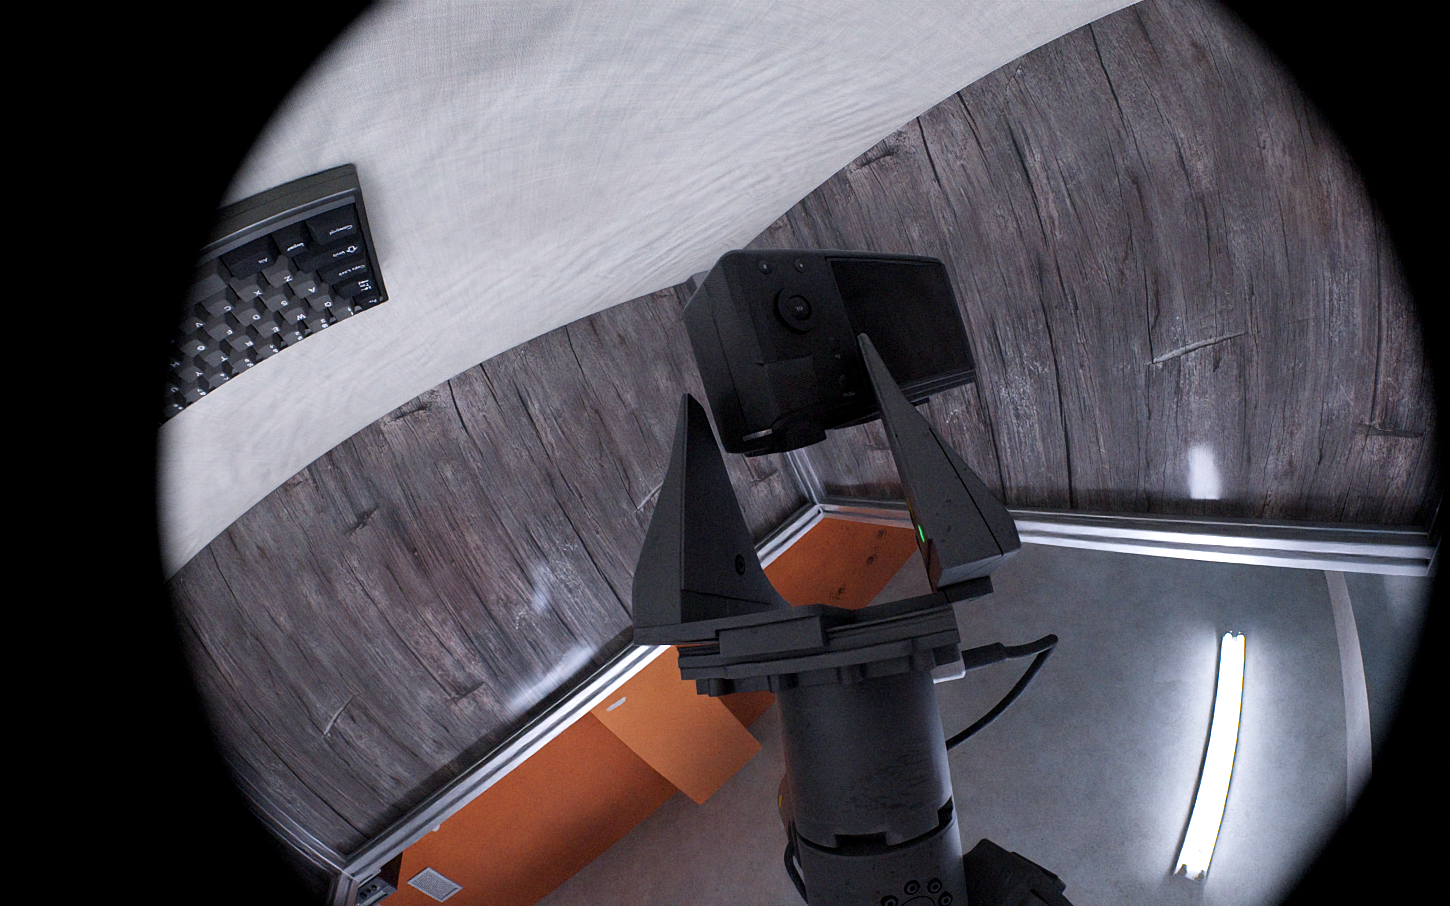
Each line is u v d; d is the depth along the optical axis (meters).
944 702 1.929
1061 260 0.339
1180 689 1.269
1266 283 0.198
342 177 0.090
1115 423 0.387
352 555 0.376
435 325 0.310
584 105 0.165
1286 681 0.928
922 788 0.094
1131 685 1.445
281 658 0.280
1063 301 0.363
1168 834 0.812
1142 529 0.384
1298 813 0.522
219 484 0.177
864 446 0.733
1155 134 0.202
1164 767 1.039
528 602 0.552
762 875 1.370
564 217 0.282
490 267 0.284
